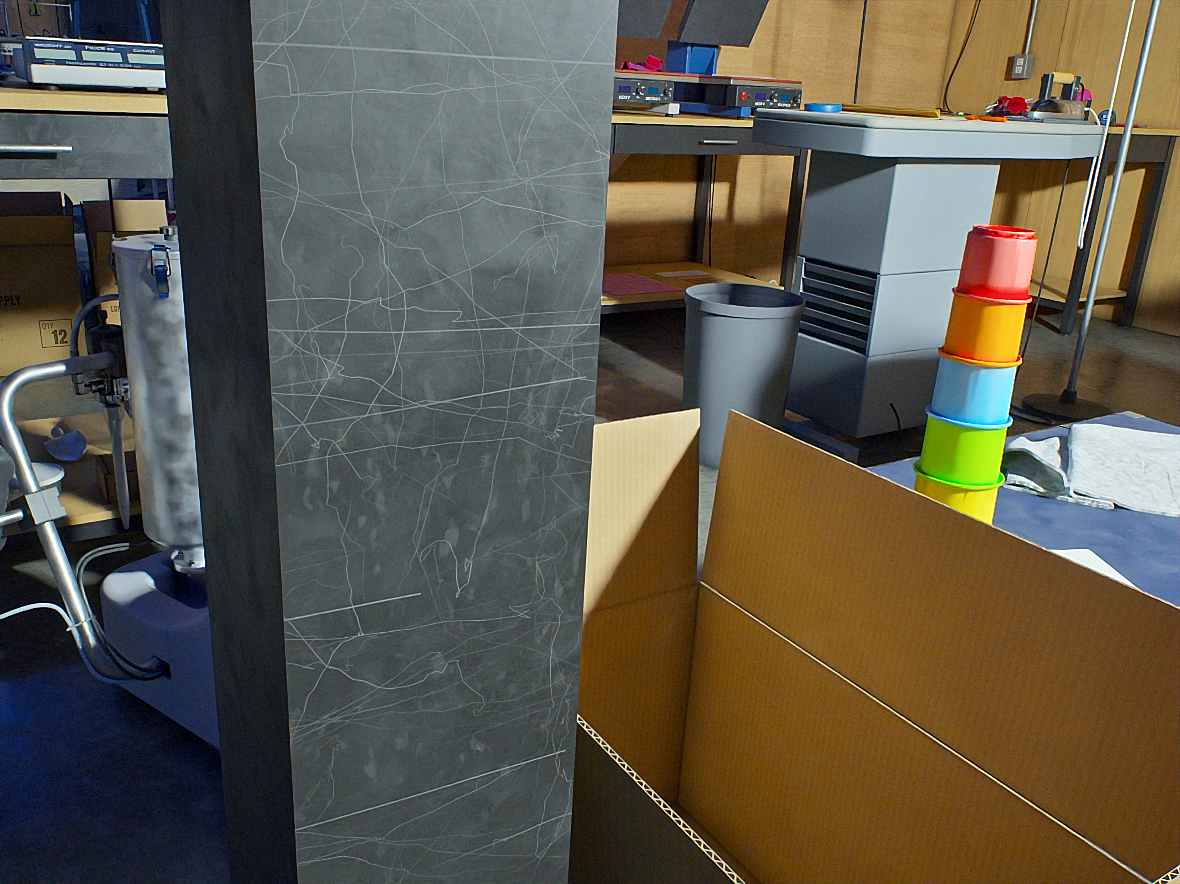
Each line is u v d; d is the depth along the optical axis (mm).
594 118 343
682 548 1100
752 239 5152
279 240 299
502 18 315
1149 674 712
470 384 349
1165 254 4666
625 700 1120
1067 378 3843
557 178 342
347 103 297
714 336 2615
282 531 328
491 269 340
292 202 297
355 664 359
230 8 291
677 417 1062
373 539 347
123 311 1418
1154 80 4601
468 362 346
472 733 398
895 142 2471
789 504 997
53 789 1409
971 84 5391
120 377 1564
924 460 1136
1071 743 765
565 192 346
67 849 1304
